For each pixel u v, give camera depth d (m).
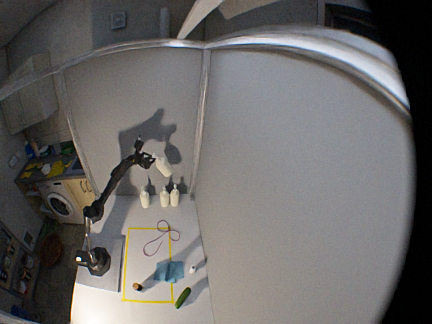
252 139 0.351
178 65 0.664
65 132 1.416
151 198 1.243
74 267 1.275
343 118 0.082
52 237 1.415
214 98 0.629
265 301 0.237
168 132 0.917
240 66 0.355
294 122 0.192
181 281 0.775
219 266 0.598
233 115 0.454
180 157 1.049
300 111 0.171
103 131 0.852
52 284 1.009
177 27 0.981
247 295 0.327
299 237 0.179
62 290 1.014
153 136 0.924
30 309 0.598
